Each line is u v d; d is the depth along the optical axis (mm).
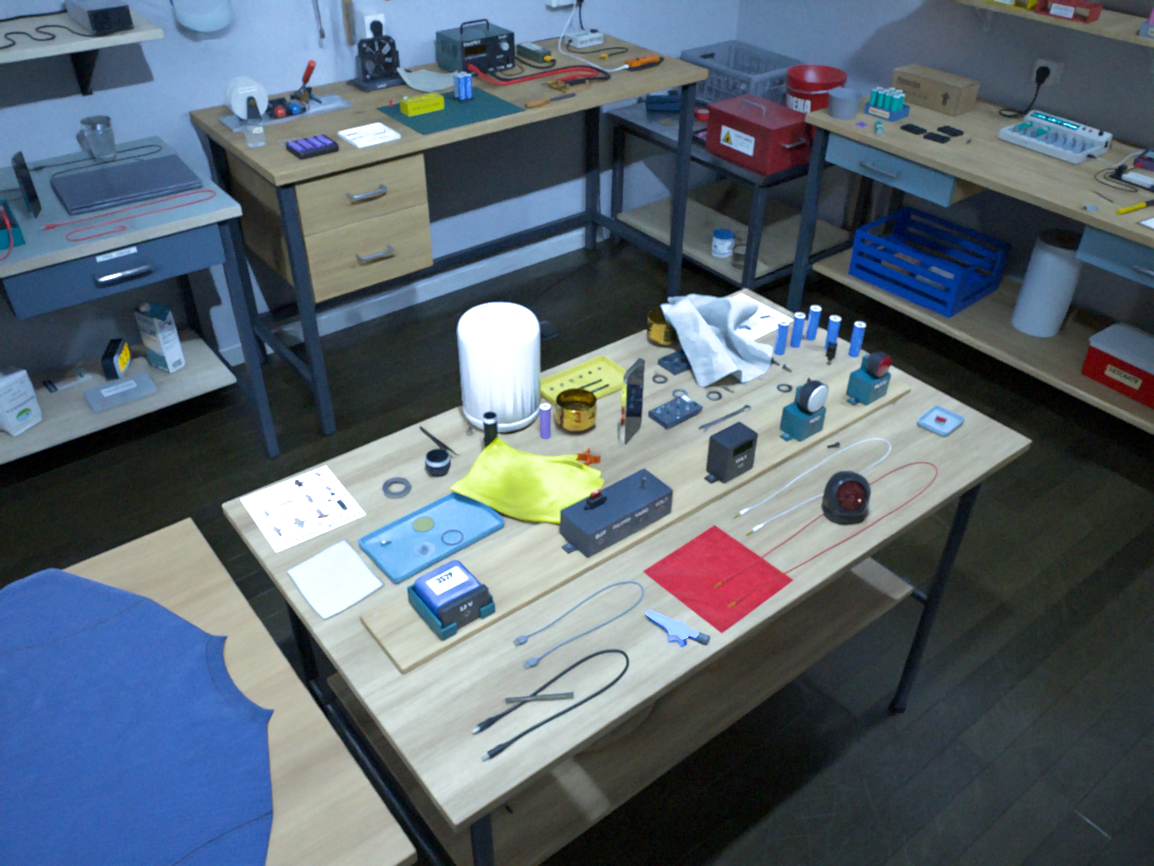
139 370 2837
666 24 3695
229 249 2429
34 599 1360
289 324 3301
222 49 2730
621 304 3602
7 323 2727
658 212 3932
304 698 1236
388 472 1603
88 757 1158
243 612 1352
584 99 2873
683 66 3152
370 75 2908
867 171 2982
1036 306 2978
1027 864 1864
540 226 3730
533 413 1689
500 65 3062
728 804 1959
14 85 2458
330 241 2600
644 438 1686
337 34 2915
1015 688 2201
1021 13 2790
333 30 2902
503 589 1377
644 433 1698
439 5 3076
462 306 3575
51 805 1107
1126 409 2713
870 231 3776
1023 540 2597
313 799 1122
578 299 3629
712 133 3324
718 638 1324
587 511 1438
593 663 1287
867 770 2026
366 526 1497
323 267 2626
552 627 1337
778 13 3743
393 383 3163
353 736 1677
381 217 2663
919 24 3294
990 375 3245
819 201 3924
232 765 1151
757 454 1634
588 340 3394
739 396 1793
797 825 1924
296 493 1556
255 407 2757
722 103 3300
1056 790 1994
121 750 1166
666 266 3853
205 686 1246
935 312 3141
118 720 1200
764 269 3541
